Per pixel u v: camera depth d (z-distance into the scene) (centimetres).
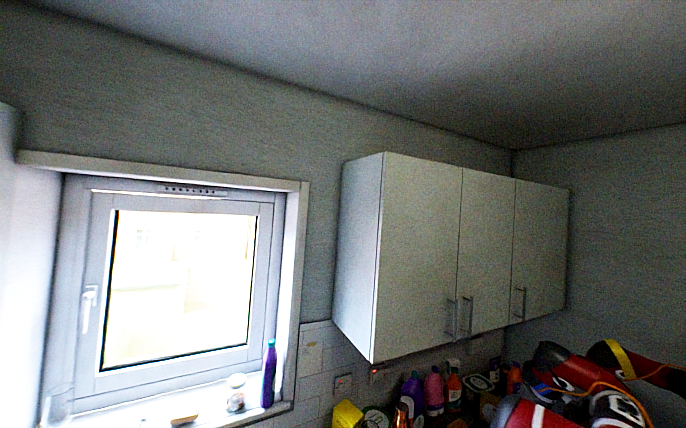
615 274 122.8
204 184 98.3
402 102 107.6
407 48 71.6
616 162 125.5
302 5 58.8
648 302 112.8
